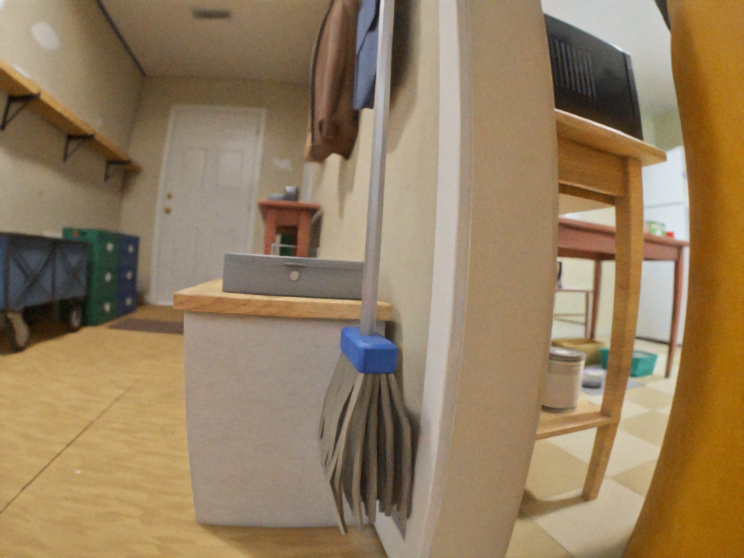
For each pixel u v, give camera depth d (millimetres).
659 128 3316
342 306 620
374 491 462
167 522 561
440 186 477
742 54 211
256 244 3776
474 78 431
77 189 2513
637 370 1830
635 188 675
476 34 433
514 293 441
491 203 434
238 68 3492
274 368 616
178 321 2753
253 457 606
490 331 434
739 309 255
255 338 609
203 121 3642
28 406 855
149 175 3528
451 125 450
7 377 1006
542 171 451
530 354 447
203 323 591
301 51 3181
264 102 3777
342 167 1388
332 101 1098
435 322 467
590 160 663
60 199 2264
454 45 440
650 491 404
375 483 461
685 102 378
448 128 458
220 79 3670
